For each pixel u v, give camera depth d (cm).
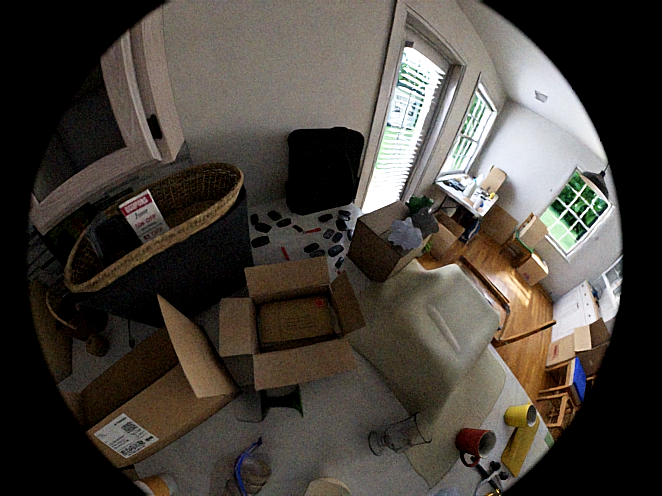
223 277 43.5
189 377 19.2
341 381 39.6
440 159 156.3
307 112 62.6
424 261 192.6
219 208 28.2
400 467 23.0
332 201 82.9
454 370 28.3
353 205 92.8
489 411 29.3
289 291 49.7
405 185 178.0
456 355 31.1
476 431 22.6
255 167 70.3
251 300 46.3
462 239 229.2
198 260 32.8
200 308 45.2
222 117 46.7
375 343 42.2
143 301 26.7
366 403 35.7
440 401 27.1
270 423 30.5
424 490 16.7
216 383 26.5
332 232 76.2
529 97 78.2
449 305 40.5
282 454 25.5
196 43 22.1
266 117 55.9
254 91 45.4
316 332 46.2
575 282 115.9
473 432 23.0
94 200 31.2
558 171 109.1
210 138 49.8
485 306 40.1
